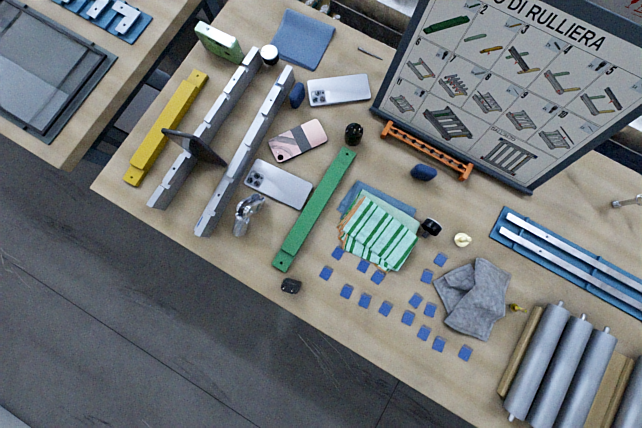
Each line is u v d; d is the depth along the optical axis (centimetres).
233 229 61.6
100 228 150.4
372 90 70.6
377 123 69.2
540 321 59.8
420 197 66.2
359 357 139.7
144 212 65.8
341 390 137.3
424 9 50.5
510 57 49.6
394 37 75.2
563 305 62.2
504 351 60.7
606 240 64.5
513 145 59.7
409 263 63.8
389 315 62.0
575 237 64.6
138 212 65.8
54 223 150.9
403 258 61.6
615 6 54.4
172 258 147.8
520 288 62.8
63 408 136.3
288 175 66.3
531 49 47.6
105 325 142.4
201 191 66.6
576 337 57.0
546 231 64.4
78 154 70.2
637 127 62.5
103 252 148.3
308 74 71.4
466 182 66.8
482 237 64.7
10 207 152.4
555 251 63.6
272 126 69.2
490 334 61.3
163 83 129.0
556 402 54.7
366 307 62.0
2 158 156.8
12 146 158.0
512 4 44.8
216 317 142.9
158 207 63.1
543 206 65.8
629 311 61.5
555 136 55.0
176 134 51.2
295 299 62.5
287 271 63.5
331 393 137.1
